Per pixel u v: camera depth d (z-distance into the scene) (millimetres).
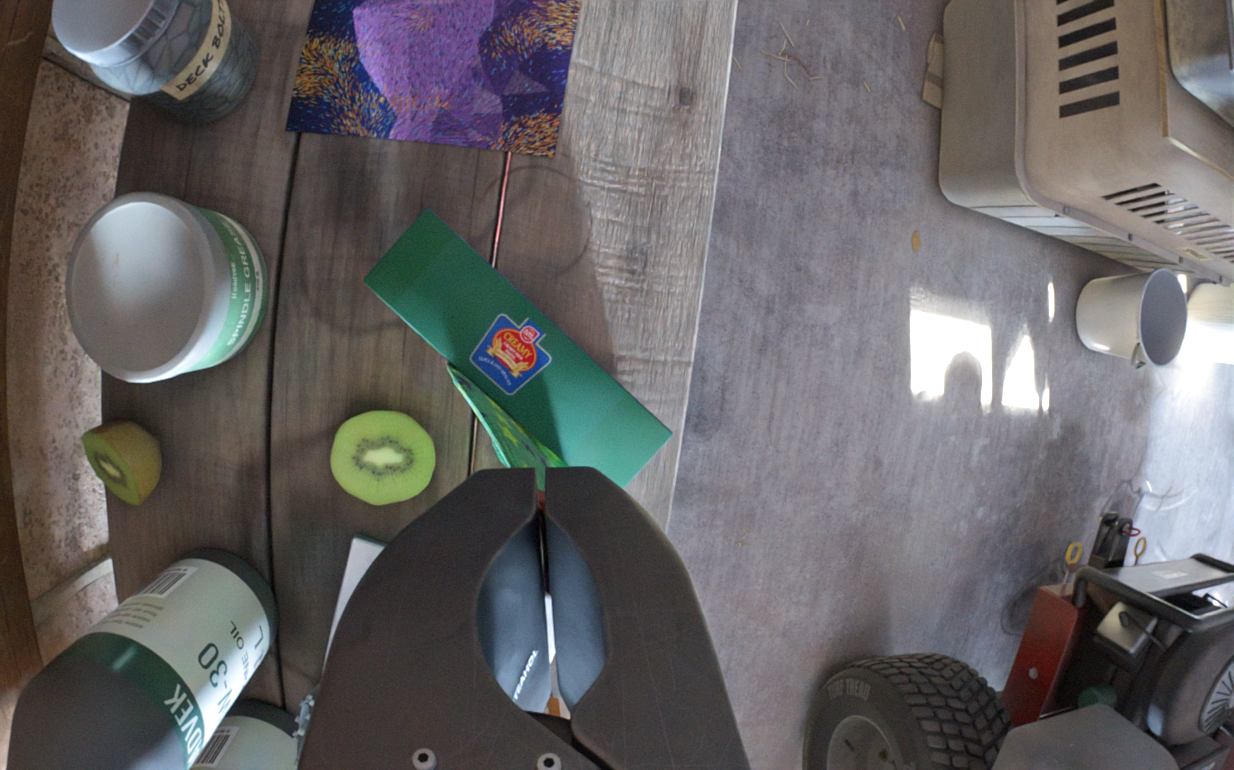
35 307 288
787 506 1325
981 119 1094
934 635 1480
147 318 236
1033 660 1121
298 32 290
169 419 305
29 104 208
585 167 336
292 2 286
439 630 86
